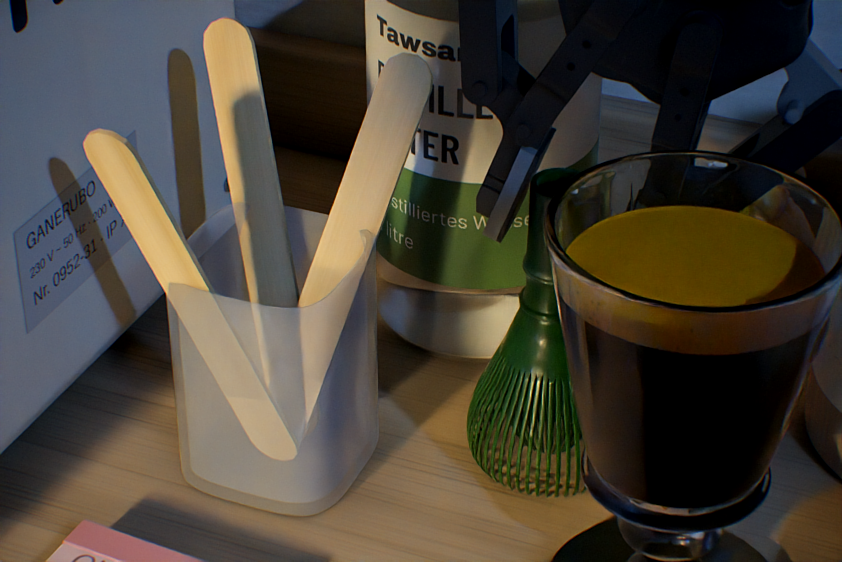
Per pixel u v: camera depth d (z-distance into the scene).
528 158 0.630
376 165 0.655
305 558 0.653
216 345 0.652
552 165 0.699
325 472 0.690
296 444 0.678
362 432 0.709
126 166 0.600
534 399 0.664
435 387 0.731
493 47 0.614
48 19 0.631
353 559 0.652
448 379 0.735
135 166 0.599
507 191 0.639
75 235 0.677
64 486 0.684
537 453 0.667
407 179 0.706
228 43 0.658
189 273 0.628
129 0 0.674
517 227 0.707
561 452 0.699
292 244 0.812
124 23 0.674
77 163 0.668
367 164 0.656
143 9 0.684
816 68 0.593
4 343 0.652
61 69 0.645
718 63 0.595
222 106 0.666
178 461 0.695
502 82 0.624
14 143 0.630
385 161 0.654
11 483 0.685
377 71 0.697
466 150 0.688
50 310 0.674
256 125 0.664
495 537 0.662
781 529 0.665
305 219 0.829
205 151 0.751
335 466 0.693
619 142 0.809
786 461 0.695
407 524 0.667
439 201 0.703
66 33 0.643
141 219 0.617
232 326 0.643
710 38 0.582
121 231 0.706
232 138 0.669
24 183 0.641
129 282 0.721
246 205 0.675
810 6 0.594
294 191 0.847
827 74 0.593
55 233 0.665
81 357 0.701
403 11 0.670
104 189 0.688
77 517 0.670
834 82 0.593
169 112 0.718
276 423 0.672
